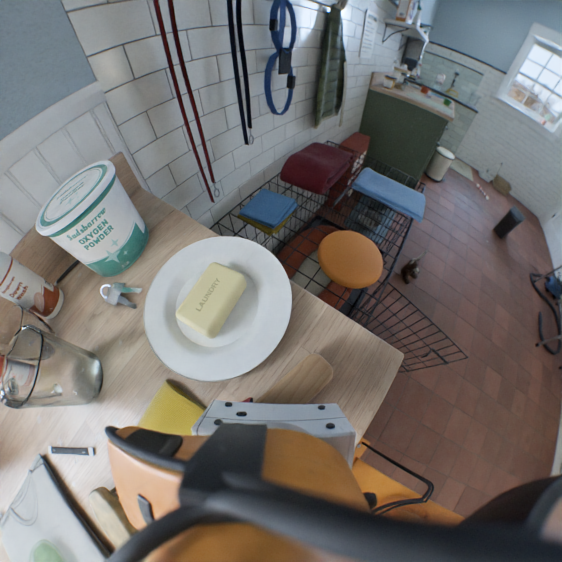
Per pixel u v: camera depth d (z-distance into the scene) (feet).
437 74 5.380
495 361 3.346
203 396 0.700
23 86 0.329
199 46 0.908
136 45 0.621
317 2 1.097
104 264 0.837
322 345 0.796
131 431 0.253
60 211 0.568
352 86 2.896
